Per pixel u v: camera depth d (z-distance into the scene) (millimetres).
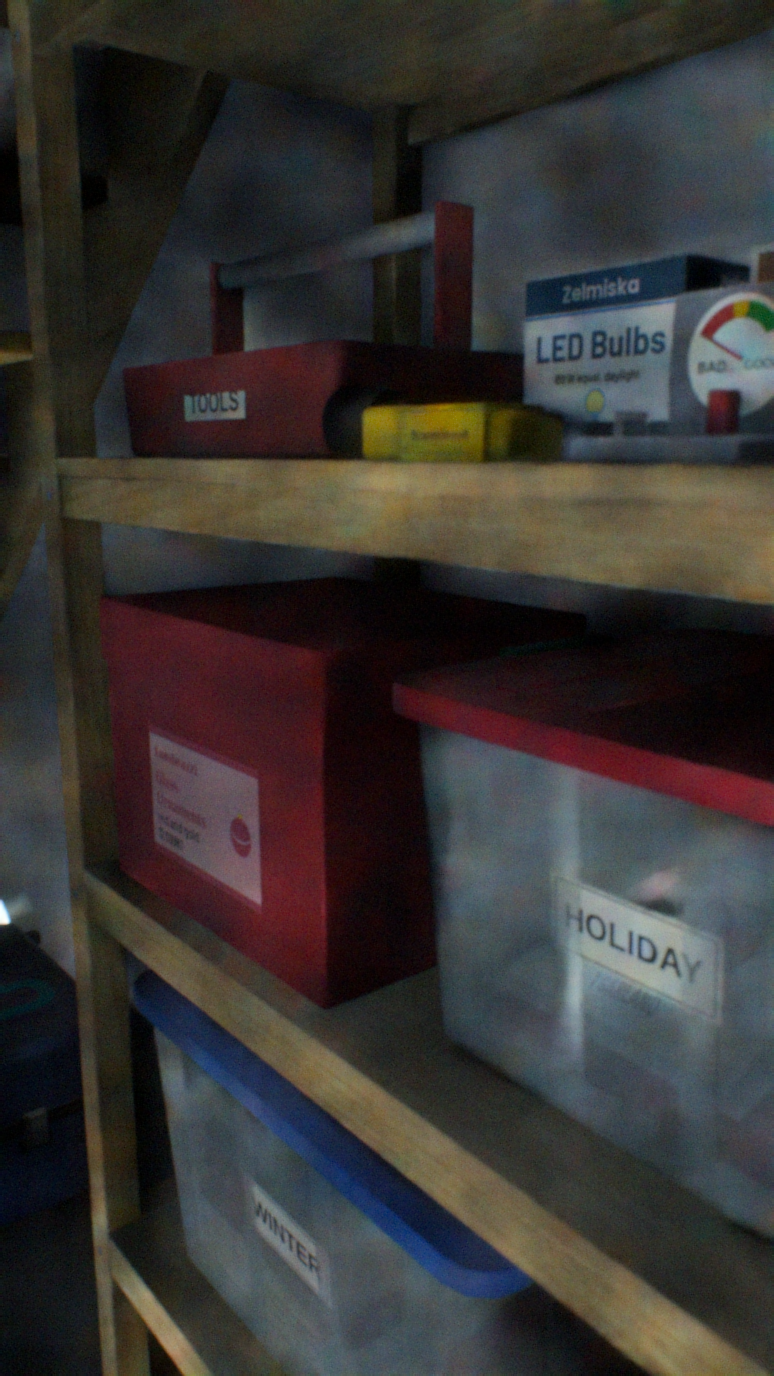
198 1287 989
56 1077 1685
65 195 864
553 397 701
